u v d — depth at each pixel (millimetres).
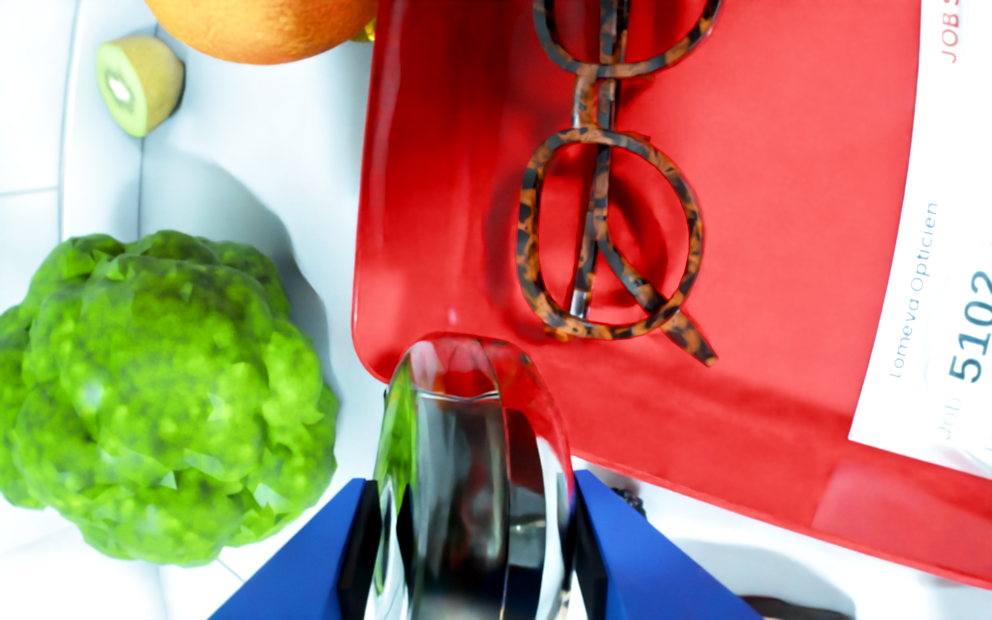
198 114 293
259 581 78
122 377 179
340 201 250
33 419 170
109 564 403
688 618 69
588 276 189
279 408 223
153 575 444
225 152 285
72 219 303
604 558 85
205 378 195
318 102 247
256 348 218
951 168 131
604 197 178
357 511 101
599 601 83
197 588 405
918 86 131
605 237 180
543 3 157
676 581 77
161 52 268
